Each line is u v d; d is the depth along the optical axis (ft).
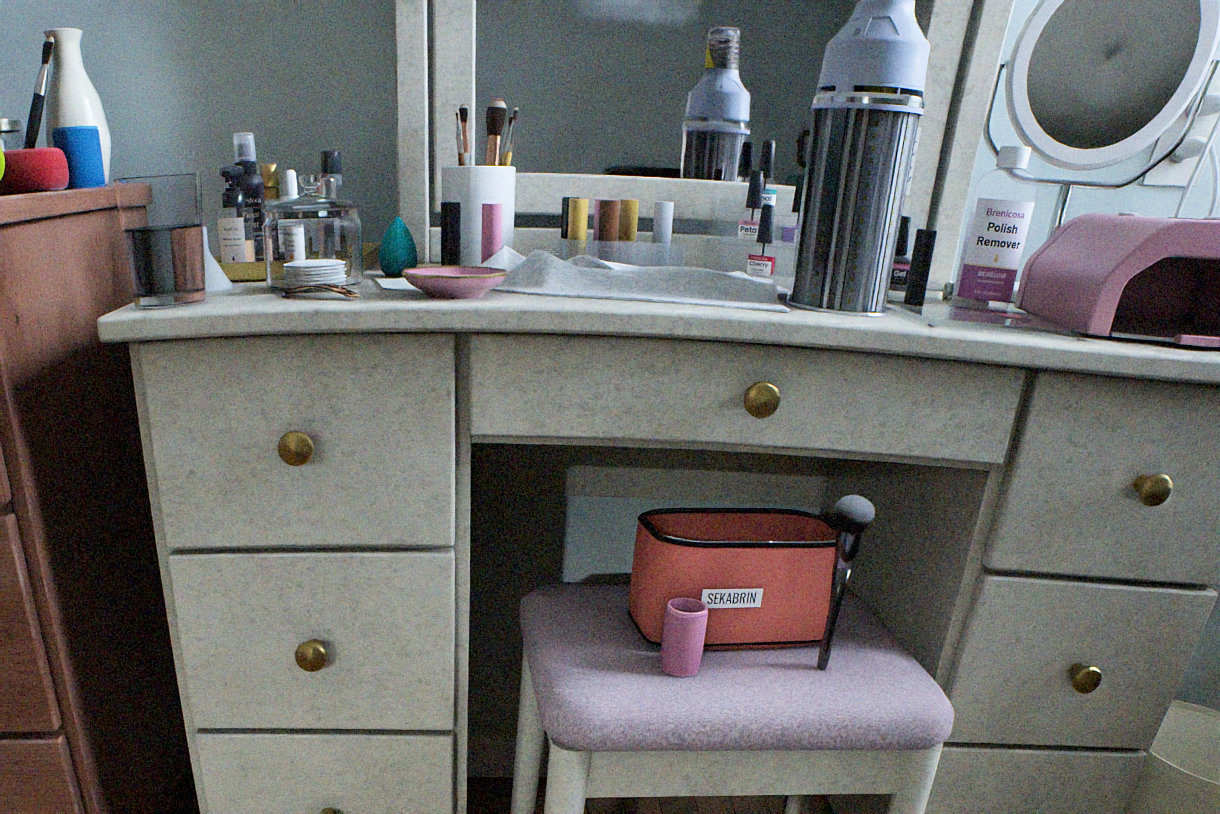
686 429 2.604
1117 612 2.847
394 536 2.822
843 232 2.431
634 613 3.080
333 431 2.642
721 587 2.862
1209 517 2.642
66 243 2.866
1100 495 2.629
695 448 2.691
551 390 2.558
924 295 2.836
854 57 2.165
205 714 3.195
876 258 2.433
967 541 2.833
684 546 2.779
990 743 3.165
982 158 3.306
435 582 2.904
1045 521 2.690
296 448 2.579
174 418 2.624
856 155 2.313
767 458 4.012
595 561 4.400
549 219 3.547
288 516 2.792
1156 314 2.847
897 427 2.561
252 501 2.767
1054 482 2.618
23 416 2.685
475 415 2.606
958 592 2.908
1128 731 3.103
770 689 2.816
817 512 4.209
